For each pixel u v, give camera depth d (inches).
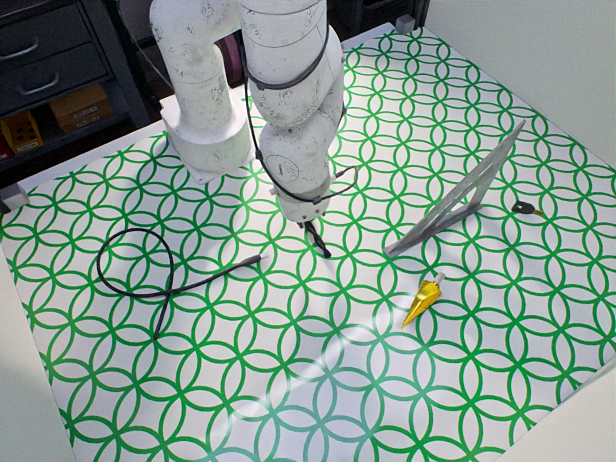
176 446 21.08
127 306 24.81
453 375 22.79
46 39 50.11
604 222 27.70
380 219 27.84
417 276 25.76
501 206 28.35
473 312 24.59
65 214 28.08
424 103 33.31
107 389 22.46
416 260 26.31
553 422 19.23
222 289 25.34
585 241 26.98
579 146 31.02
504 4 30.90
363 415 21.79
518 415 21.78
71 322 24.32
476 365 23.06
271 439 21.23
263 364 23.10
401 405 22.03
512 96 33.69
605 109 28.46
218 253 26.58
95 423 21.62
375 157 30.52
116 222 27.75
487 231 27.36
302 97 17.19
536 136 31.53
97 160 30.42
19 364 20.51
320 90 17.70
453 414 21.81
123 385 22.56
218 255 26.51
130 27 76.39
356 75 34.98
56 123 71.21
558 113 31.42
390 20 92.97
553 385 22.53
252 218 27.90
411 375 22.80
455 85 34.35
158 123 32.42
